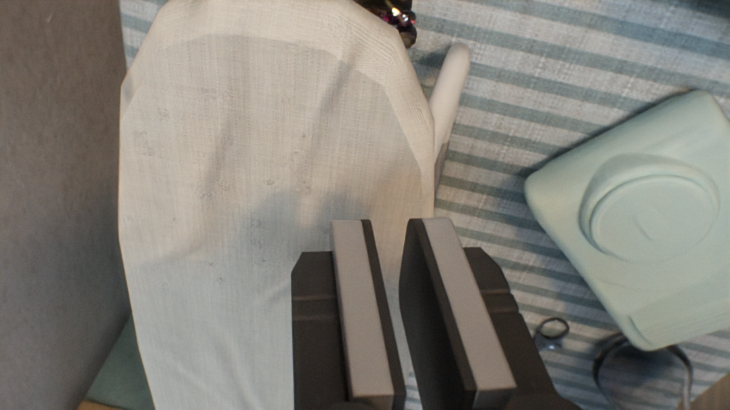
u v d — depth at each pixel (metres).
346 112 0.135
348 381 0.074
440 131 0.180
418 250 0.094
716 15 0.207
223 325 0.196
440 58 0.234
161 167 0.155
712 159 0.209
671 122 0.212
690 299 0.243
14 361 0.513
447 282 0.086
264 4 0.125
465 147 0.260
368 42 0.126
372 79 0.128
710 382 0.337
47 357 0.574
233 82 0.134
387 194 0.148
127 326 0.731
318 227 0.160
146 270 0.184
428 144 0.141
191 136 0.146
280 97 0.135
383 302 0.082
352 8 0.129
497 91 0.240
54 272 0.548
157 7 0.240
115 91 0.587
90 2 0.501
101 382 0.671
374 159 0.142
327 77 0.129
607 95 0.233
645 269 0.245
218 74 0.134
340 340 0.081
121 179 0.160
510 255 0.297
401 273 0.108
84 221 0.585
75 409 0.673
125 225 0.172
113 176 0.629
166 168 0.155
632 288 0.252
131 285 0.190
